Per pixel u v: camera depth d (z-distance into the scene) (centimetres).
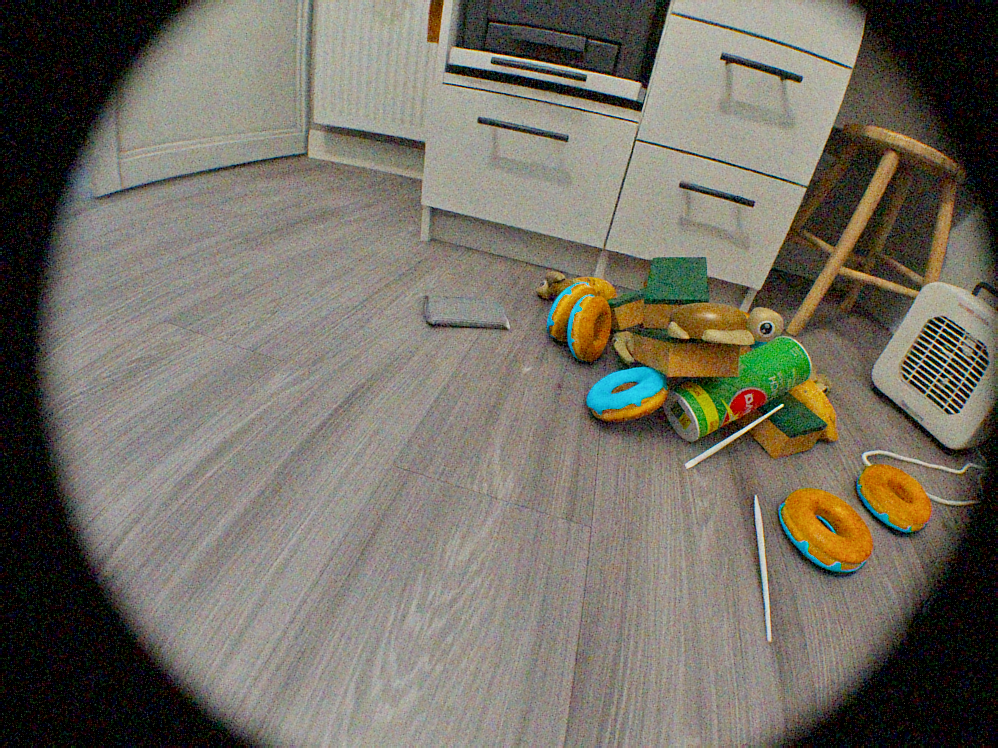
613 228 82.1
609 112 74.1
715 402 46.9
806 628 31.6
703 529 39.4
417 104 128.2
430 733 22.2
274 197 103.1
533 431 47.1
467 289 76.1
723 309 41.8
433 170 84.1
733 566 36.2
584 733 23.6
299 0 124.2
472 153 80.9
